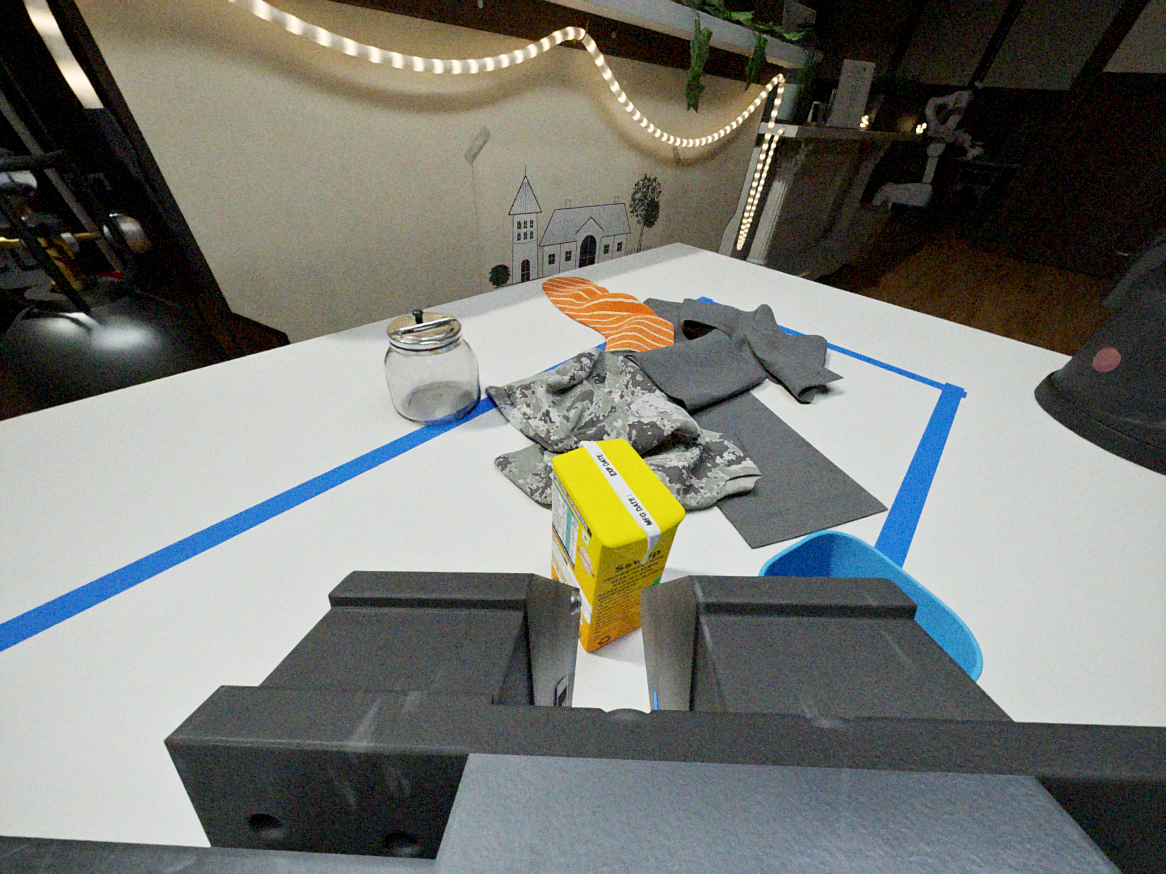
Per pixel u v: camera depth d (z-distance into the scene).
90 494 0.279
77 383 0.468
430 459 0.329
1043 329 2.665
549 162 0.759
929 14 5.255
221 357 0.588
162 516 0.270
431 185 0.633
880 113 2.455
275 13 0.416
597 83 0.751
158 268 2.294
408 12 0.504
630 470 0.186
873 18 5.606
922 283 3.265
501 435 0.359
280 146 0.491
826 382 0.438
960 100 4.374
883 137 2.492
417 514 0.286
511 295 0.606
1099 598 0.275
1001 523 0.322
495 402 0.388
